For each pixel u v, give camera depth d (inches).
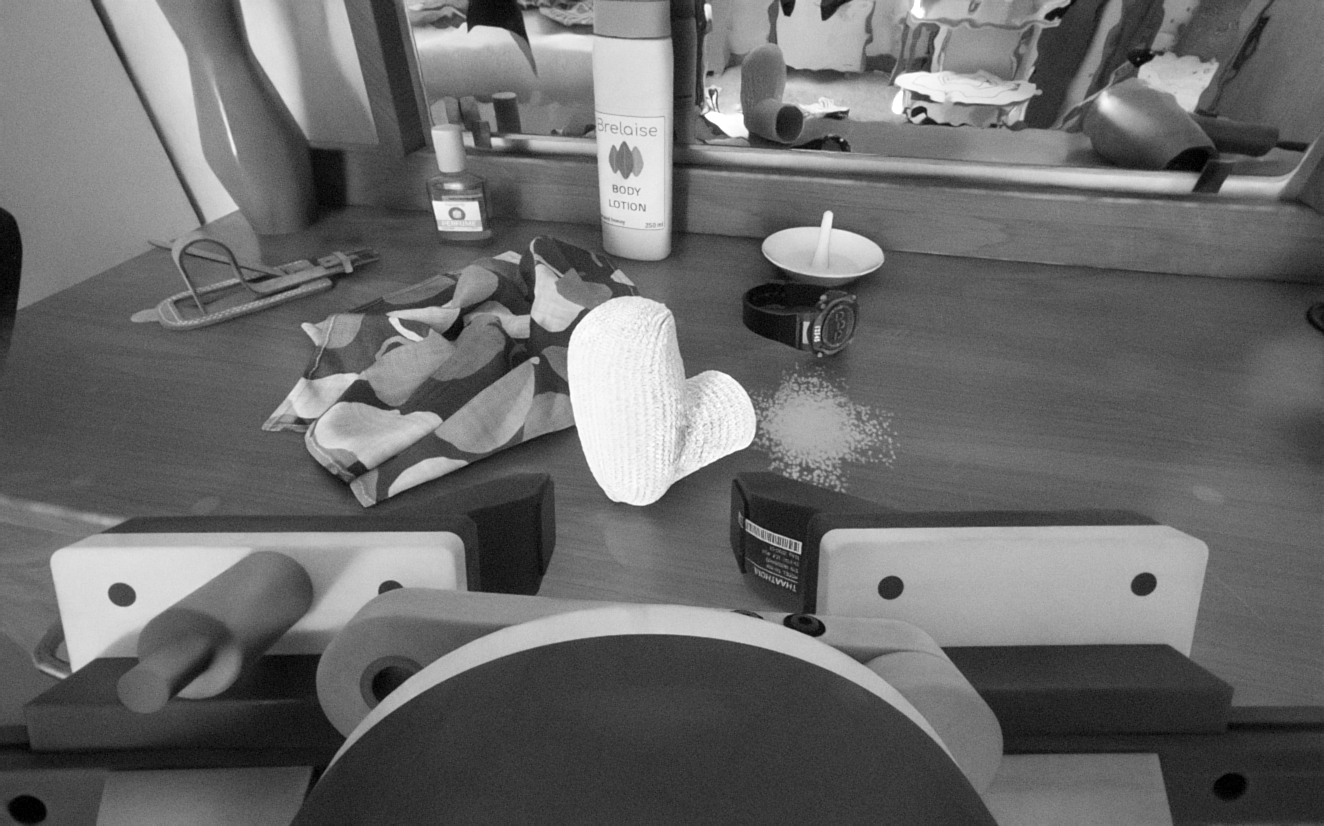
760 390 15.50
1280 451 13.64
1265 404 14.98
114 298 19.41
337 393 15.35
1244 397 15.21
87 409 14.93
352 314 16.75
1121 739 2.53
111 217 26.26
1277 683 9.49
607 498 12.60
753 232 22.76
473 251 22.15
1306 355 16.66
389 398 14.85
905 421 14.52
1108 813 2.19
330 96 25.23
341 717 2.02
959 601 2.76
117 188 26.35
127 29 25.43
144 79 26.61
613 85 18.26
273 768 2.39
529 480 5.35
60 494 12.70
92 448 13.82
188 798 2.25
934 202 20.76
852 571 2.72
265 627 2.33
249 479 13.03
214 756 2.43
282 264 21.37
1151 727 2.55
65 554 2.62
